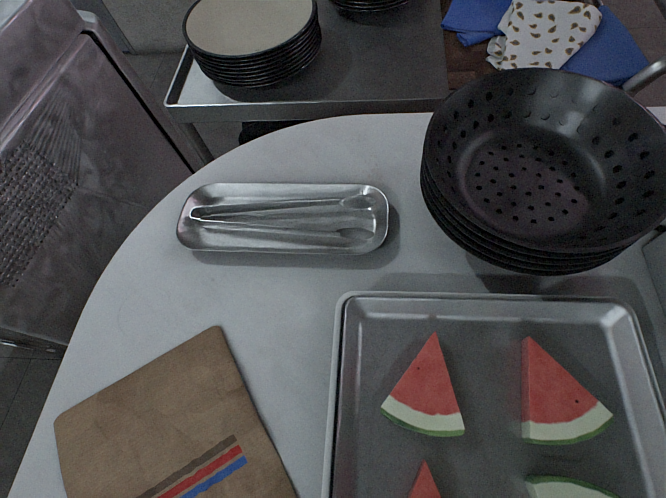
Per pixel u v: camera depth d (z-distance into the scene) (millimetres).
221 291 423
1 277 625
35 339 908
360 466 294
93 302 430
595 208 361
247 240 450
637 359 300
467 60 636
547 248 291
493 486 281
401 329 342
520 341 328
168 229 469
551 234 354
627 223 316
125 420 358
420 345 334
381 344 337
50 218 699
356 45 686
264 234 452
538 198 374
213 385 365
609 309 321
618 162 364
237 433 344
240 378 369
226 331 400
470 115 399
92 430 355
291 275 424
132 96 856
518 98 401
